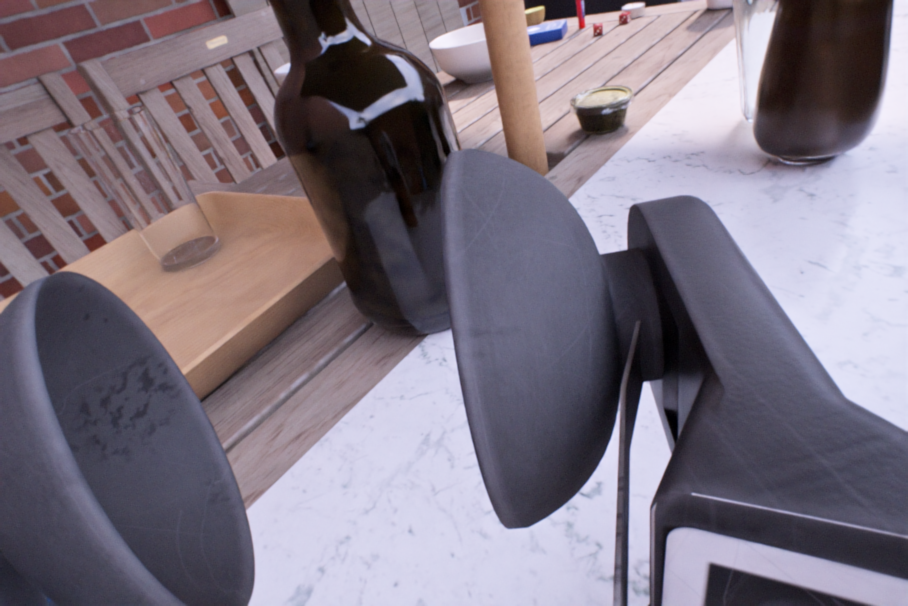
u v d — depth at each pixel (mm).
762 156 440
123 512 63
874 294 290
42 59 1343
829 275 310
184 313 453
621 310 50
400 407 308
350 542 245
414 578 224
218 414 345
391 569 230
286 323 397
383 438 292
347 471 280
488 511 241
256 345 378
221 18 1639
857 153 408
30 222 1391
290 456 300
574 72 770
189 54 1146
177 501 70
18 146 1342
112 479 65
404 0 2043
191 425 76
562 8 2414
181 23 1559
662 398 55
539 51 923
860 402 240
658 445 247
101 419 66
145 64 1087
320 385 344
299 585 234
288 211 538
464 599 213
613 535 219
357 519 255
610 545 216
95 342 65
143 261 565
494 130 653
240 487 290
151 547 62
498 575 217
